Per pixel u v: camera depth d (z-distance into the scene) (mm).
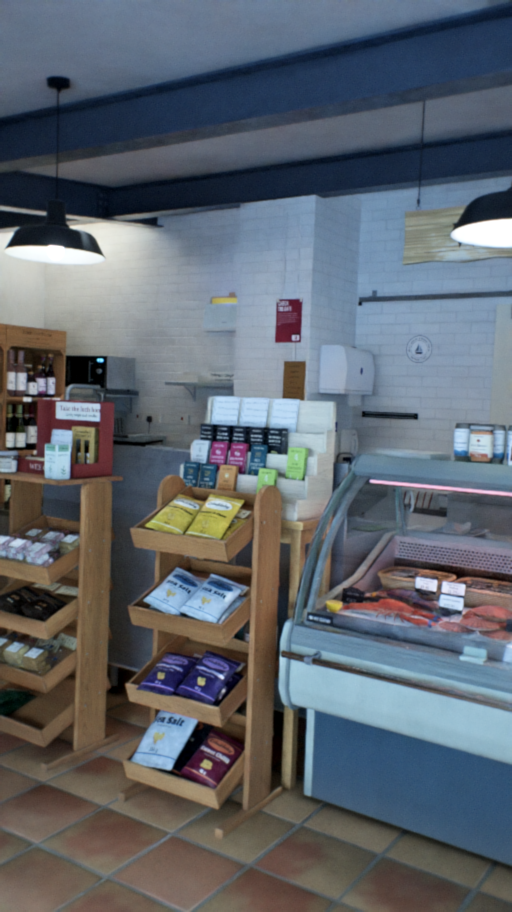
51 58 3461
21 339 5400
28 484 3551
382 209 6104
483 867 2659
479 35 3047
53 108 4139
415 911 2417
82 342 7794
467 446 3094
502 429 3014
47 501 4206
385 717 2654
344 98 3275
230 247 6847
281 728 3691
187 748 2955
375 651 2660
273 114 3454
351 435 6110
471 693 2495
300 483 3113
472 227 2810
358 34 3248
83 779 3142
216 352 6959
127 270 7463
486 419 5733
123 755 3359
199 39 3261
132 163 5720
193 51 3401
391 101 3260
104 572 3369
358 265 6215
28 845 2682
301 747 3504
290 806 2993
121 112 3986
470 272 5763
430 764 2789
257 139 5049
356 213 6132
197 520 2814
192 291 7075
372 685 2670
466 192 5762
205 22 3081
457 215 3273
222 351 6925
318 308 5759
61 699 3447
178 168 5935
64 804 2950
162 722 2993
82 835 2751
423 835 2835
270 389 5865
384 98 3231
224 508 2818
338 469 3295
